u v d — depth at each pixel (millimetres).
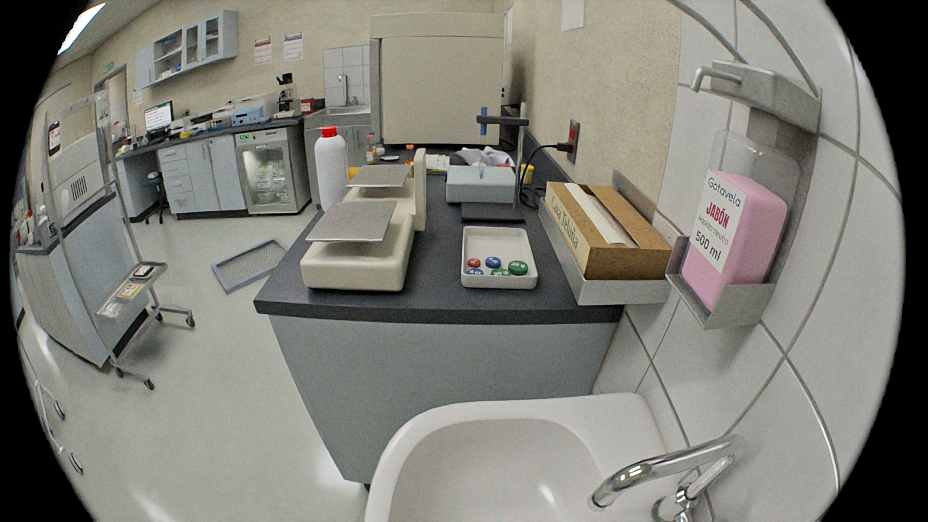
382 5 2665
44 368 939
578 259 484
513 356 674
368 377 709
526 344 657
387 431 820
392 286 623
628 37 523
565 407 490
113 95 4790
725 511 232
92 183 1141
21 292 1421
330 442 868
